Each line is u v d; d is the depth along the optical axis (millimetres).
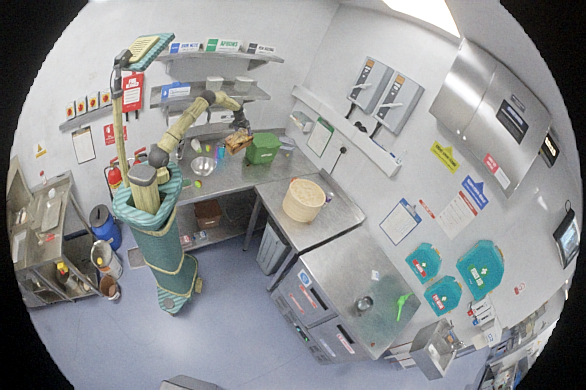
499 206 781
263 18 1106
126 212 684
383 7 837
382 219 1607
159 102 1009
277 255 1753
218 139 1861
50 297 533
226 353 1392
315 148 2005
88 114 754
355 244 1560
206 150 1700
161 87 1121
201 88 1301
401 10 725
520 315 504
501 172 606
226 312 1682
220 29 1025
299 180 1540
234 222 2168
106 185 1331
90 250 1222
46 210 579
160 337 1226
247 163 1754
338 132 1754
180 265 1145
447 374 1490
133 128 1211
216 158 1672
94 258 1101
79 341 596
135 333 1113
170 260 990
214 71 1321
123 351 902
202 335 1431
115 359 779
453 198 1084
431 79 958
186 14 754
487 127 616
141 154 1371
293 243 1356
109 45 525
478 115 640
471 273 911
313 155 2063
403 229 1453
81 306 885
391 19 939
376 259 1523
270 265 1916
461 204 1037
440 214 1187
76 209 1026
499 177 623
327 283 1258
